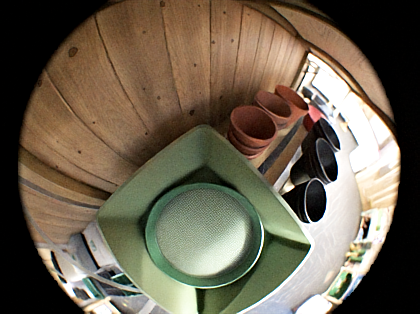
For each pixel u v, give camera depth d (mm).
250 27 128
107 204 181
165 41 115
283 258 186
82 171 173
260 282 155
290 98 445
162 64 164
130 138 267
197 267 287
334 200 534
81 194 161
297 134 512
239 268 257
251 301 98
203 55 197
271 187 198
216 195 394
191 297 167
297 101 419
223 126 515
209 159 371
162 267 232
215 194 395
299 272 335
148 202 327
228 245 323
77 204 165
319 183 219
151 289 119
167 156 244
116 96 149
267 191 206
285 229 217
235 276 223
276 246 260
